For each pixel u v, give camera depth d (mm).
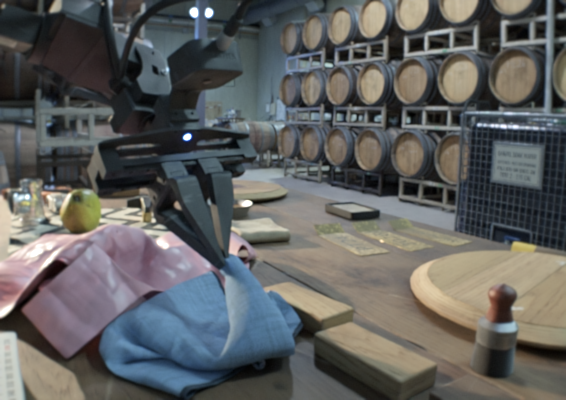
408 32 5757
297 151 8143
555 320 369
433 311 452
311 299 433
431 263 542
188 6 14271
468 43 5792
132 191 1093
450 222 4830
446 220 4931
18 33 350
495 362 321
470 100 3805
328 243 711
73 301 337
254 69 15726
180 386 294
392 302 476
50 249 566
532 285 458
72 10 362
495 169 3120
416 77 5632
